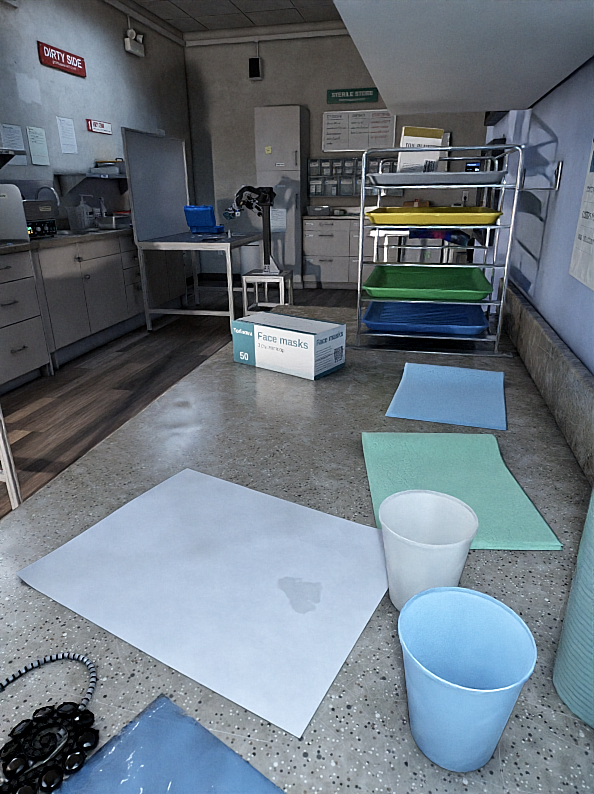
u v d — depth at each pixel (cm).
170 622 39.9
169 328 499.6
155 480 59.6
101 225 453.9
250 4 559.8
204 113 684.7
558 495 55.8
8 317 330.0
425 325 105.1
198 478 59.7
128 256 466.4
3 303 325.2
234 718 32.6
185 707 33.4
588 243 70.6
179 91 659.6
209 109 681.5
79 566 45.9
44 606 41.6
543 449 65.6
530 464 62.1
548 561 46.0
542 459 63.2
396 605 40.7
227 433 70.9
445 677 33.5
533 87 93.4
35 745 31.2
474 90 95.6
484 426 71.9
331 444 67.5
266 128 620.1
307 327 92.1
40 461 255.2
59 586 43.7
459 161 637.7
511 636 30.2
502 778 29.1
